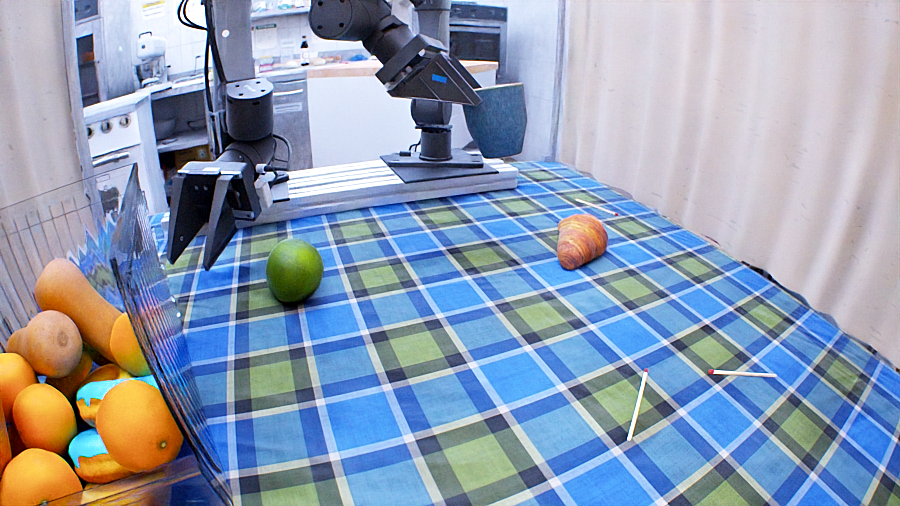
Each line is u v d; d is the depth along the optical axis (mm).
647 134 745
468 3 2675
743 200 573
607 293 509
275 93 2470
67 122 534
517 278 539
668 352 404
